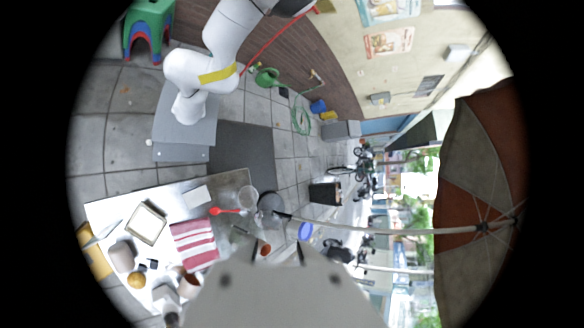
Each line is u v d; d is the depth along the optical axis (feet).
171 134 1.278
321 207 8.000
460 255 1.256
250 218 1.869
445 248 2.042
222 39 0.538
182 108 1.145
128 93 0.939
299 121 6.502
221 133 3.140
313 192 6.545
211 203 1.387
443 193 2.861
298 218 3.518
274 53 3.379
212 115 1.850
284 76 4.897
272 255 4.240
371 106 8.647
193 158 2.446
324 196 6.147
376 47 2.832
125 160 1.084
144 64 1.043
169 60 0.475
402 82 4.706
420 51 2.277
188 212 1.112
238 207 1.721
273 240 4.412
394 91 5.839
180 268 0.818
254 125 4.141
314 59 3.867
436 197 3.087
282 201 4.761
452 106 5.644
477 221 1.086
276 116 5.080
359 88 6.059
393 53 2.892
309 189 6.691
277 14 0.409
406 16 1.211
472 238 1.091
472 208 1.385
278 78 4.999
